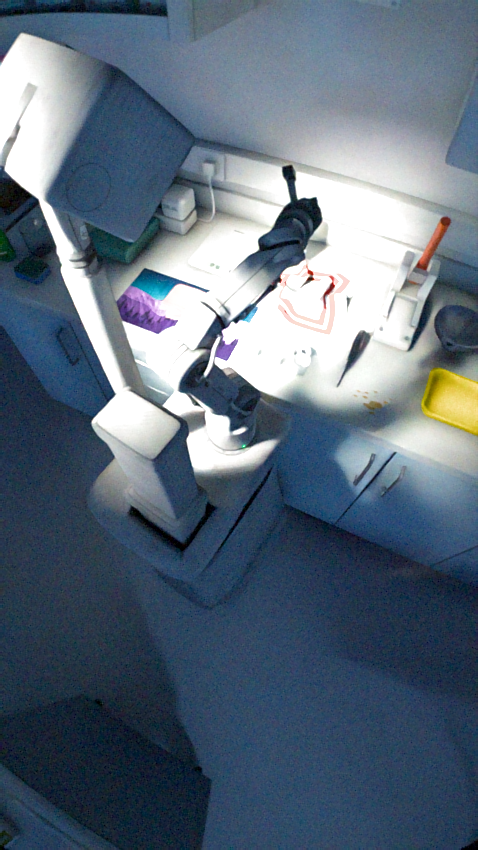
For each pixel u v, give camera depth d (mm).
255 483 924
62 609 1603
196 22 695
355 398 1037
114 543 1735
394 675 1493
